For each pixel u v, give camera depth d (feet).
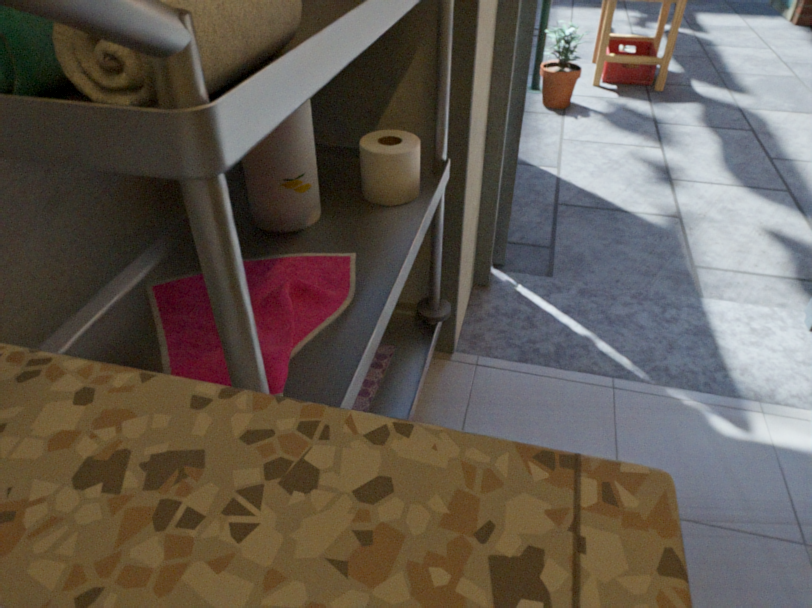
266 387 1.418
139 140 0.983
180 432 0.520
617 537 0.440
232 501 0.465
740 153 8.201
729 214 6.816
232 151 1.044
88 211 2.564
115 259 2.779
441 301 4.387
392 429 0.522
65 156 1.042
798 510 3.742
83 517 0.453
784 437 4.209
